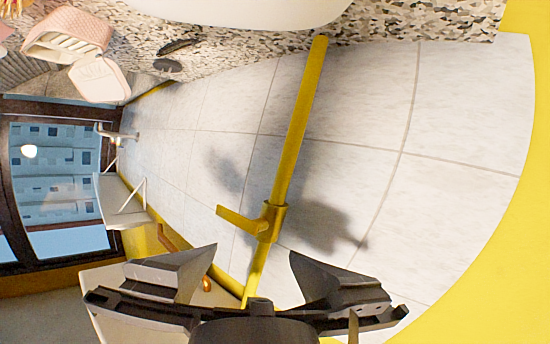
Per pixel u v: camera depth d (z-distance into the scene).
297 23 0.080
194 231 0.327
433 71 0.104
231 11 0.066
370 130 0.142
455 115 0.102
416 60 0.109
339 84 0.153
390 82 0.126
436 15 0.067
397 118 0.128
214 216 0.280
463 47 0.084
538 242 0.070
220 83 0.262
